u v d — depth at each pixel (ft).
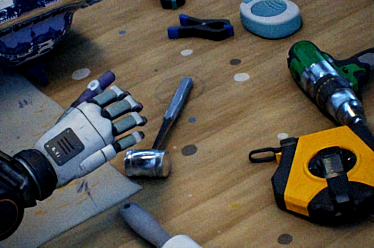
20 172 3.183
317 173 3.534
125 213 3.545
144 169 3.812
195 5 5.177
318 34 4.664
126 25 5.114
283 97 4.228
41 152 3.250
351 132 3.702
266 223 3.510
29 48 4.405
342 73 4.053
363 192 3.361
